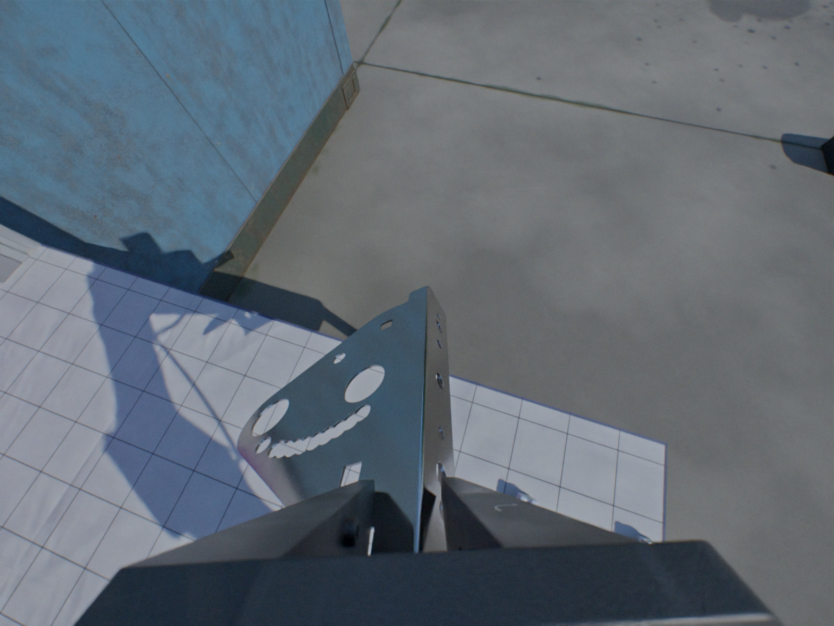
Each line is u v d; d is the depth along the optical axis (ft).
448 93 5.707
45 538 1.157
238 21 3.222
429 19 6.641
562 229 4.501
